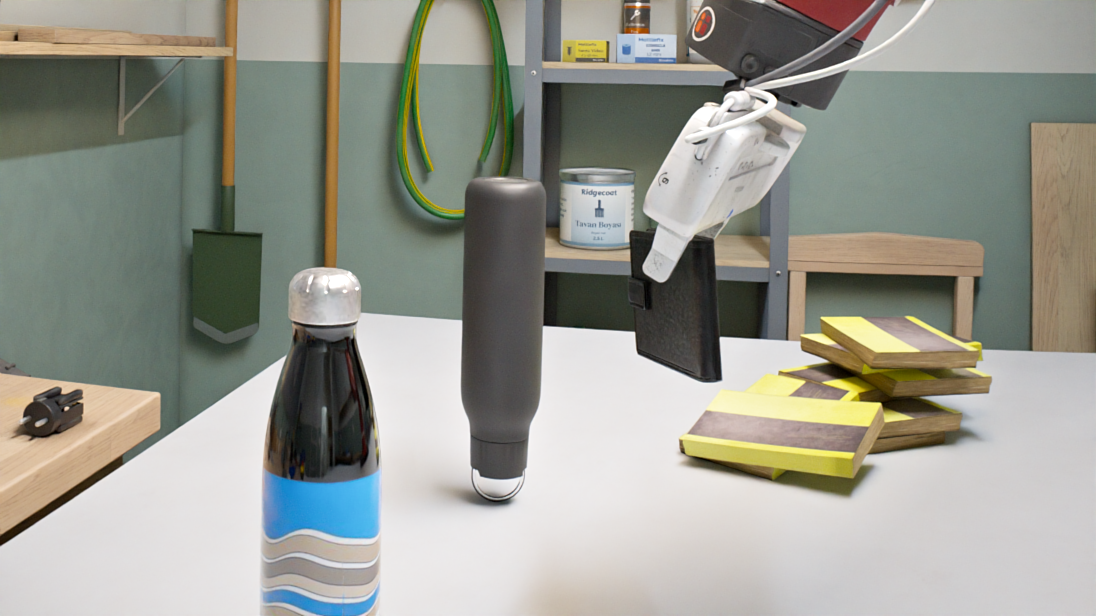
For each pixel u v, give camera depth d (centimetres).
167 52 240.0
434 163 284.1
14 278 225.1
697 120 72.3
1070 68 247.6
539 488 106.3
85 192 252.4
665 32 271.3
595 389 139.2
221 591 84.1
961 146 253.0
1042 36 249.5
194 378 297.8
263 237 294.6
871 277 256.7
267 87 296.1
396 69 287.7
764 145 76.5
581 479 108.6
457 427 124.4
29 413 118.5
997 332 248.9
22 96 228.3
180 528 95.6
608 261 237.5
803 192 261.6
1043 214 244.5
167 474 108.3
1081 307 239.2
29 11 230.7
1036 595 80.9
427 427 124.3
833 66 69.5
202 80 300.8
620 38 255.9
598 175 242.6
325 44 292.7
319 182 291.5
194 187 300.1
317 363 66.5
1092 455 110.9
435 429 123.6
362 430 66.3
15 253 225.5
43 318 235.2
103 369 259.5
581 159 275.0
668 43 254.2
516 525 97.5
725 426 112.7
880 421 109.5
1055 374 141.6
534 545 93.3
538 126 242.3
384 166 287.3
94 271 256.0
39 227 234.2
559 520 98.6
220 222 289.3
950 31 254.8
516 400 100.0
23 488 107.0
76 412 122.4
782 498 102.9
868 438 106.3
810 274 260.3
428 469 111.2
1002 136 250.8
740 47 74.3
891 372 119.6
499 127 280.4
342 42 291.5
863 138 258.7
